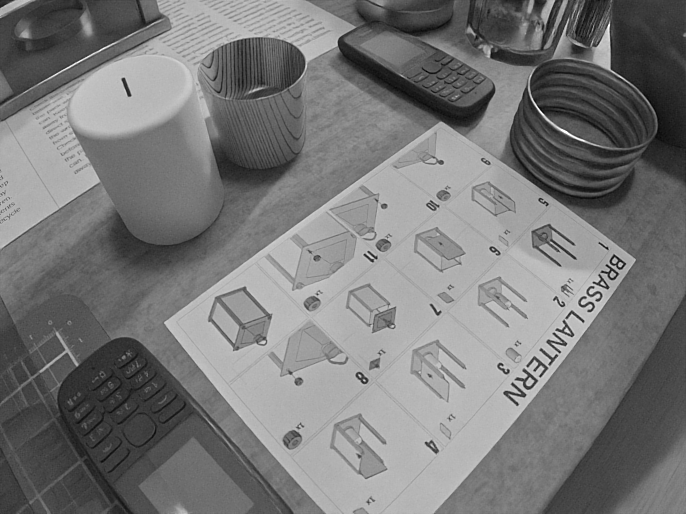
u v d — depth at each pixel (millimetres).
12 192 275
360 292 239
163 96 201
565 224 262
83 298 236
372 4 359
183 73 208
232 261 249
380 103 318
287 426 202
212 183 246
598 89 291
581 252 252
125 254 251
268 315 231
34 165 288
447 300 236
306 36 362
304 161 288
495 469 192
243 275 244
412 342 224
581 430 200
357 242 255
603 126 307
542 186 279
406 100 320
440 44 359
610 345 222
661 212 269
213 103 245
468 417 204
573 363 218
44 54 340
